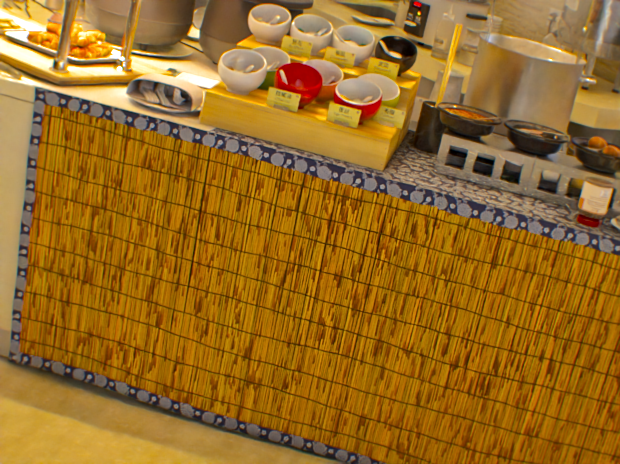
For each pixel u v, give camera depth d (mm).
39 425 4311
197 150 4405
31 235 4527
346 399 4483
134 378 4558
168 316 4510
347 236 4386
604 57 6493
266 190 4396
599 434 4379
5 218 4562
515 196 4485
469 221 4322
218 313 4498
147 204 4465
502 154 4494
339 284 4417
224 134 4398
